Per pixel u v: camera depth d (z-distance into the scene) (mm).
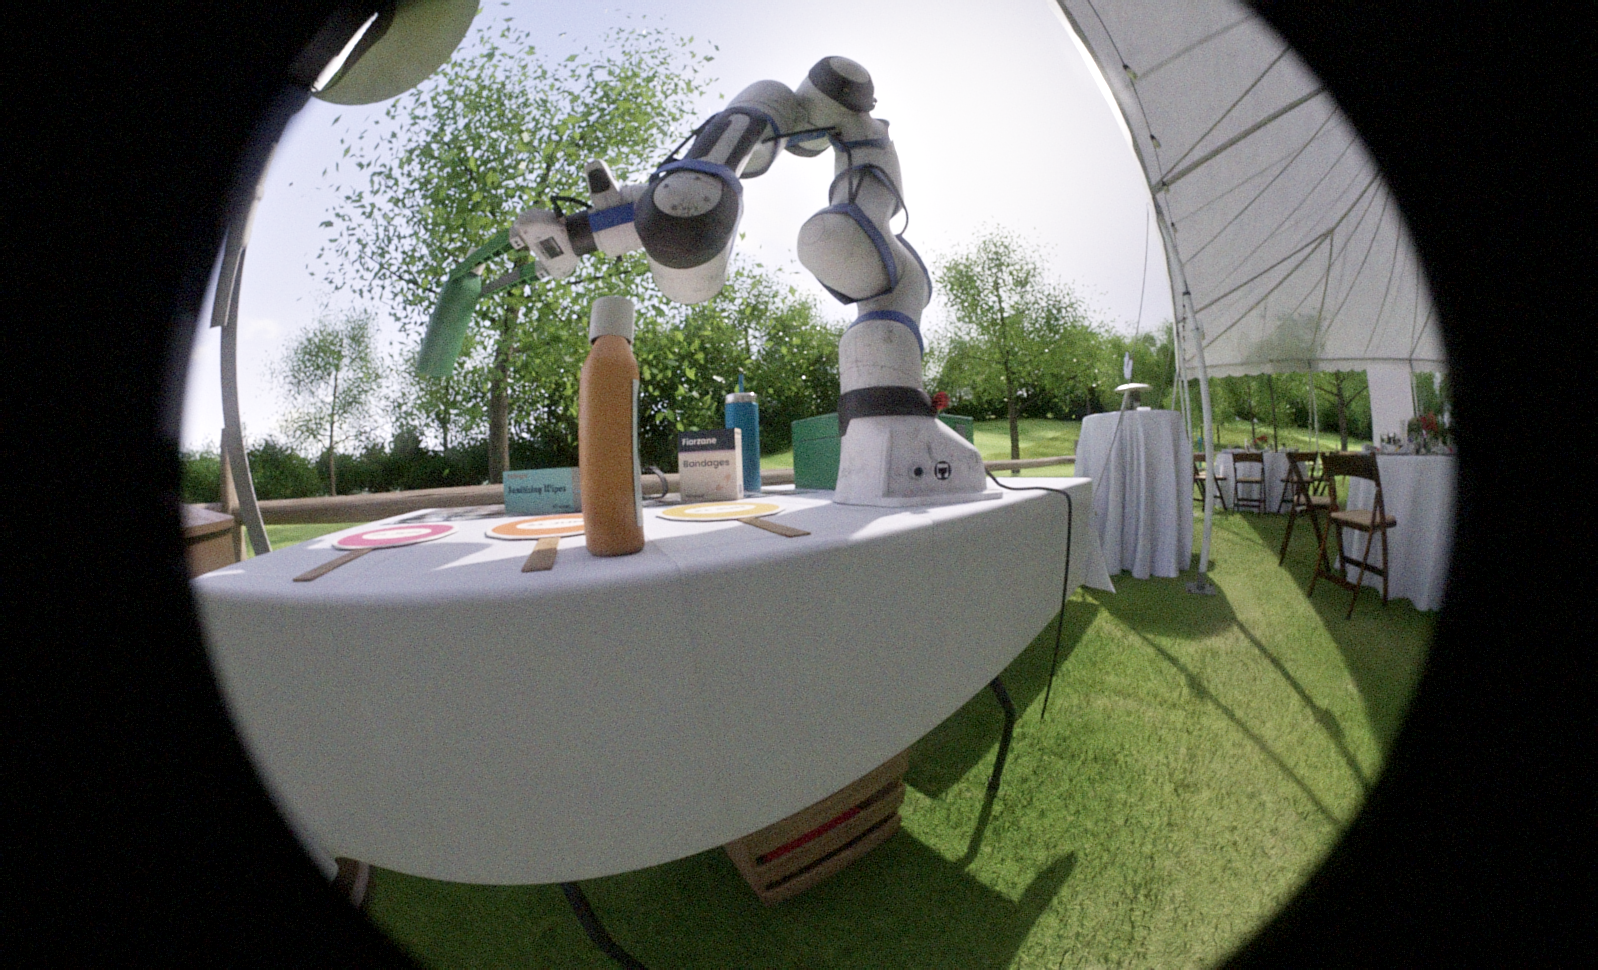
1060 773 599
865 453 434
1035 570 461
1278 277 1863
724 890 386
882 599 271
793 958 240
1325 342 1861
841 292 477
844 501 449
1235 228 1346
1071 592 624
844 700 250
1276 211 940
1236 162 749
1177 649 926
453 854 67
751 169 393
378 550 150
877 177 408
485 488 758
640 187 318
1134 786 456
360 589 82
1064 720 796
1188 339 3635
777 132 350
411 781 70
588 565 178
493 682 119
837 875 436
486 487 760
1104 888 238
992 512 373
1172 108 645
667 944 234
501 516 376
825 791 242
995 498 416
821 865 425
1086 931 163
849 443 457
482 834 88
